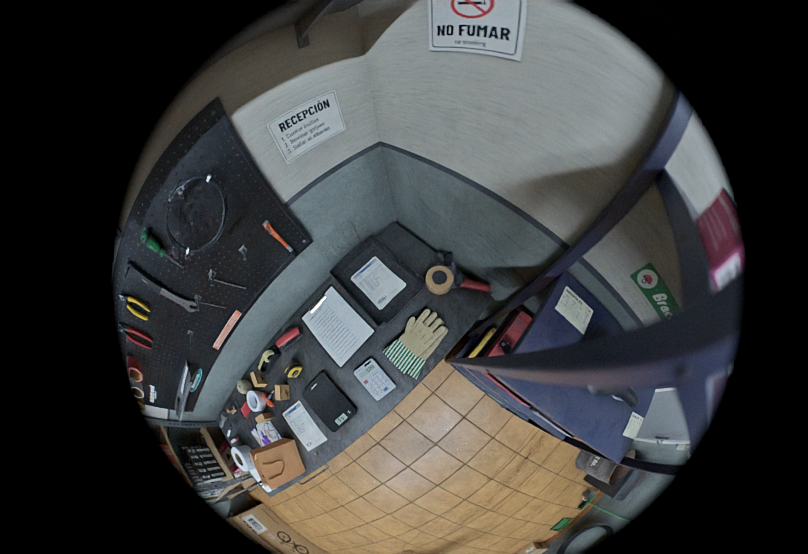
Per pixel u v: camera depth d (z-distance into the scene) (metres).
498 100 0.239
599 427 0.251
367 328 0.745
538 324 0.370
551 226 0.384
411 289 0.809
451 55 0.192
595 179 0.227
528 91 0.187
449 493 0.974
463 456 1.150
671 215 0.075
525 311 0.736
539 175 0.315
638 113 0.073
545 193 0.336
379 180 0.714
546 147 0.257
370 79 0.337
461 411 1.326
